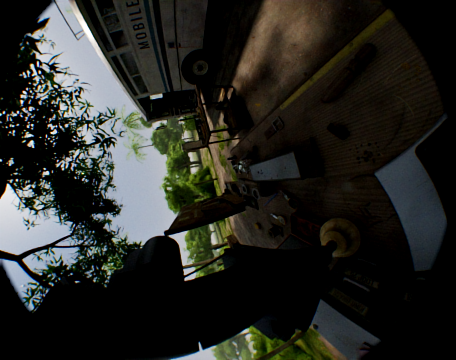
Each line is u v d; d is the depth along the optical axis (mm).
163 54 1372
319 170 174
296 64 573
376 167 73
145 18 596
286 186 297
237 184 1235
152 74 1721
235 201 1142
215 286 54
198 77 2266
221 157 3708
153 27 796
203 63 1907
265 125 322
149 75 1713
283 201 321
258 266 59
